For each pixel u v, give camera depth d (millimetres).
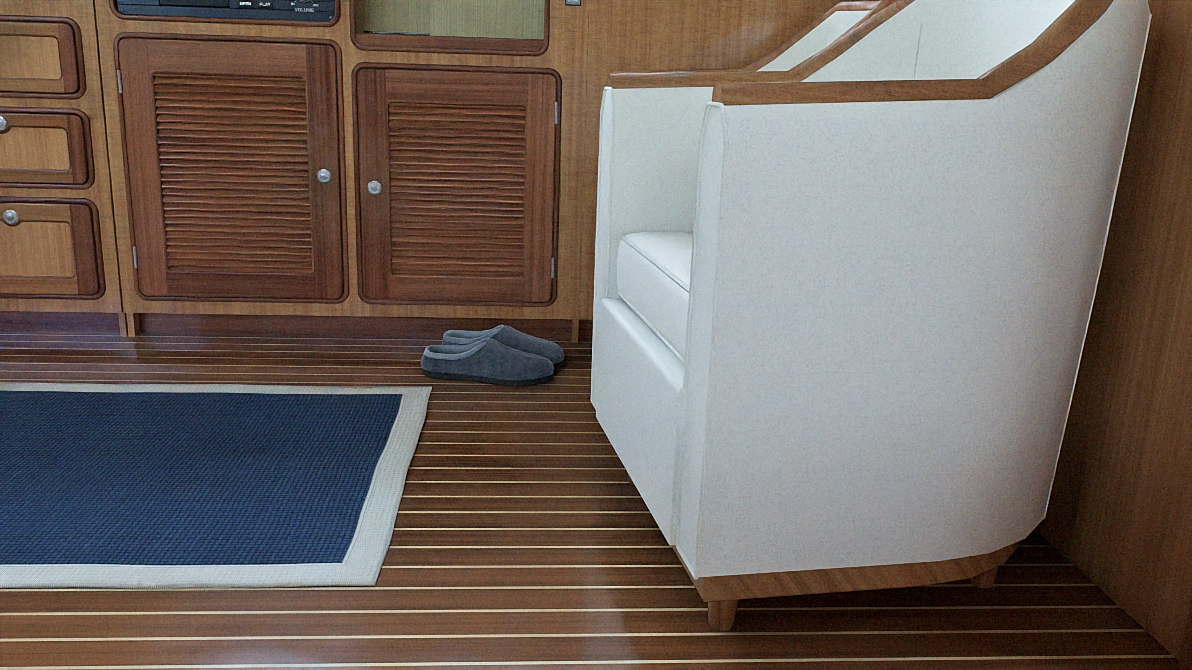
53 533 1346
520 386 2032
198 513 1418
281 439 1699
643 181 1462
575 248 2288
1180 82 1158
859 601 1252
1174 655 1155
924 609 1239
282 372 2070
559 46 2168
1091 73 1020
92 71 2117
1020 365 1082
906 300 1028
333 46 2131
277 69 2131
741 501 1057
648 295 1277
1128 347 1250
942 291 1033
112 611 1174
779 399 1032
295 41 2123
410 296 2280
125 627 1143
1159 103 1196
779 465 1054
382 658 1100
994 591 1288
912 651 1148
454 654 1112
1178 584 1150
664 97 1447
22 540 1324
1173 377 1164
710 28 2179
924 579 1154
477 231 2264
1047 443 1163
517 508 1479
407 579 1268
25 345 2195
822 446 1057
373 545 1343
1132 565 1236
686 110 1450
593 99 2202
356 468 1591
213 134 2164
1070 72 1014
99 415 1781
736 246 979
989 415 1090
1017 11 1325
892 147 982
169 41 2101
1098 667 1129
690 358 1083
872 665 1118
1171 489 1164
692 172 1473
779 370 1022
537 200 2242
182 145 2173
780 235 985
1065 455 1389
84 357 2125
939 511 1108
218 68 2122
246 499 1468
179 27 2106
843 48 1488
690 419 1087
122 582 1229
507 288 2290
